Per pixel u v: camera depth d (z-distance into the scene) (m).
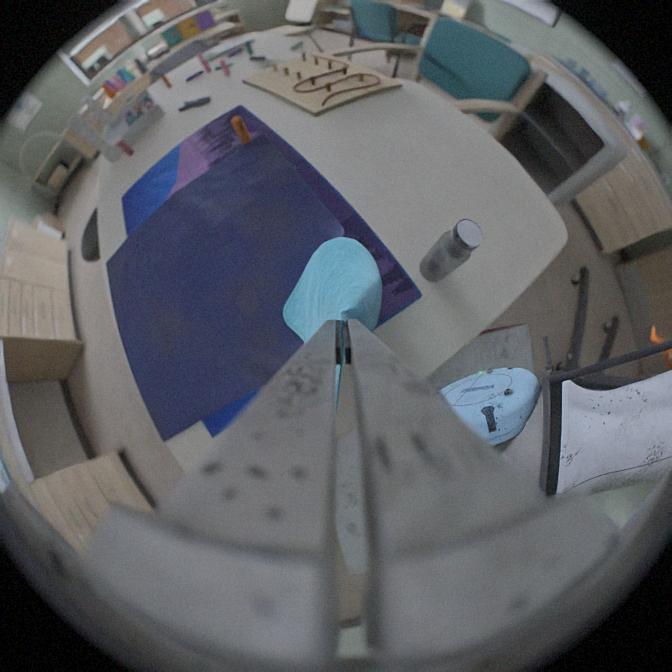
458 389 0.160
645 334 0.770
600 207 0.743
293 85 0.285
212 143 0.294
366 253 0.207
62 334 0.935
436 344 0.256
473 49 0.301
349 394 0.258
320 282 0.195
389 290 0.262
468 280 0.258
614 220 0.673
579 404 0.077
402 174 0.272
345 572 0.967
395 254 0.265
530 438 0.089
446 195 0.267
